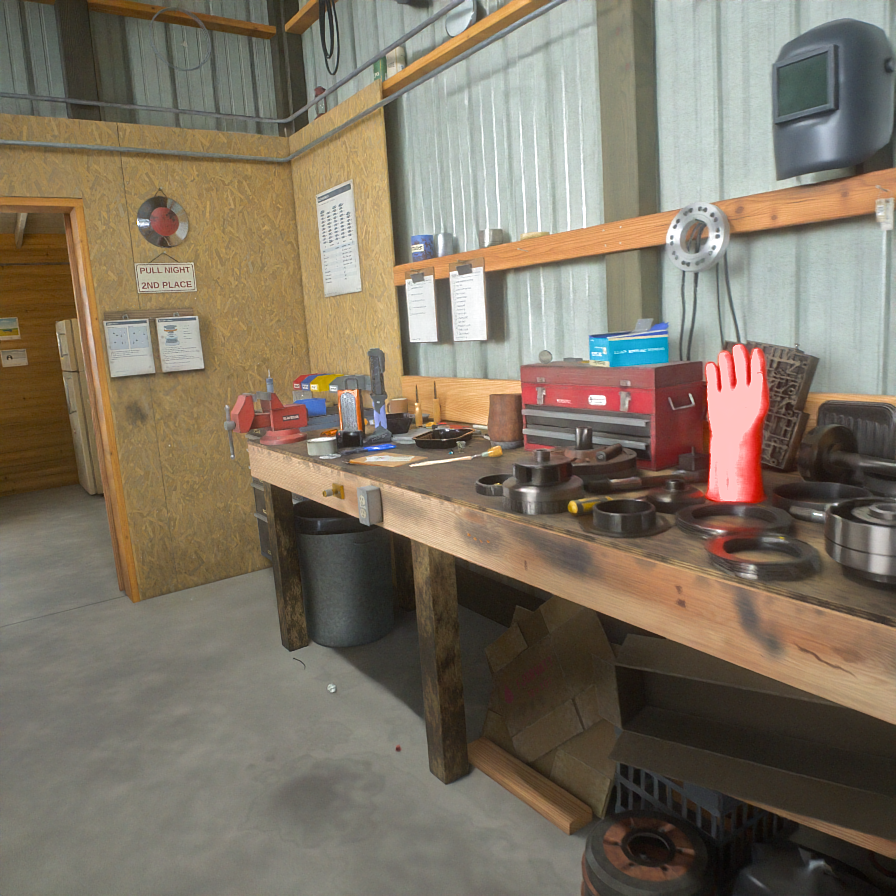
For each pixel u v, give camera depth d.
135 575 3.654
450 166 2.967
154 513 3.679
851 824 1.239
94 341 3.427
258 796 2.042
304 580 3.001
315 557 2.919
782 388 1.733
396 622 3.214
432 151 3.051
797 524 1.314
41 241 6.632
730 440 1.474
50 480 6.893
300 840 1.850
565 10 2.325
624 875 1.472
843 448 1.513
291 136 3.854
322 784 2.081
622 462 1.686
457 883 1.670
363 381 3.553
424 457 2.228
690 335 1.959
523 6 2.351
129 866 1.784
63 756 2.296
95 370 3.504
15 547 4.858
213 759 2.239
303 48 3.875
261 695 2.630
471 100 2.816
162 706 2.590
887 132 1.490
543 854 1.744
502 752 2.121
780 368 1.755
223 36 3.754
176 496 3.737
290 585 2.949
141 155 3.460
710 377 1.545
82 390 6.144
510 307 2.792
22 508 6.082
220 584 3.863
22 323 6.613
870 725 1.375
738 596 1.089
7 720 2.543
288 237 3.950
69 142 3.269
